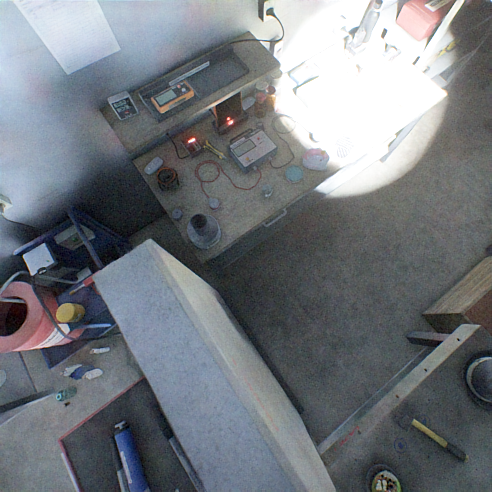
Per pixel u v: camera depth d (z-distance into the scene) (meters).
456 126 2.770
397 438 1.349
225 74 1.350
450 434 1.355
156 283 0.725
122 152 1.602
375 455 1.328
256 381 0.926
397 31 1.931
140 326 0.692
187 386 0.650
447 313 1.909
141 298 0.713
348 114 1.789
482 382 1.347
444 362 1.455
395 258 2.350
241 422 0.628
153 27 1.160
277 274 2.307
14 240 1.636
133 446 1.110
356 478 1.300
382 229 2.431
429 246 2.383
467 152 2.676
